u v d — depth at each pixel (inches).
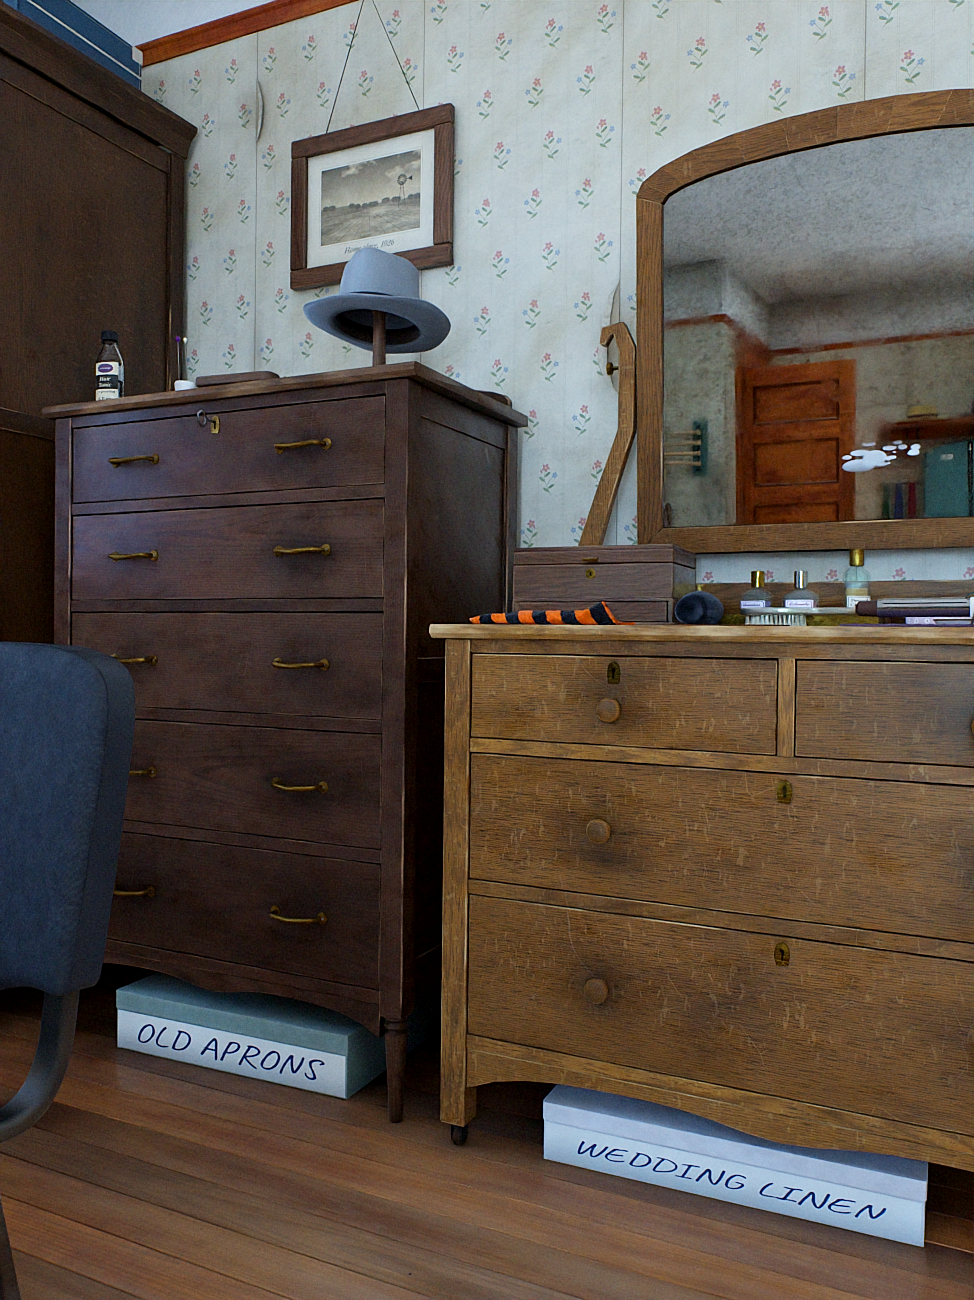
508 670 62.36
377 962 68.01
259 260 96.08
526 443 84.17
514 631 61.35
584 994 60.32
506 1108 70.22
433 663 70.67
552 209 83.04
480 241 85.91
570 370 82.43
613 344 80.71
